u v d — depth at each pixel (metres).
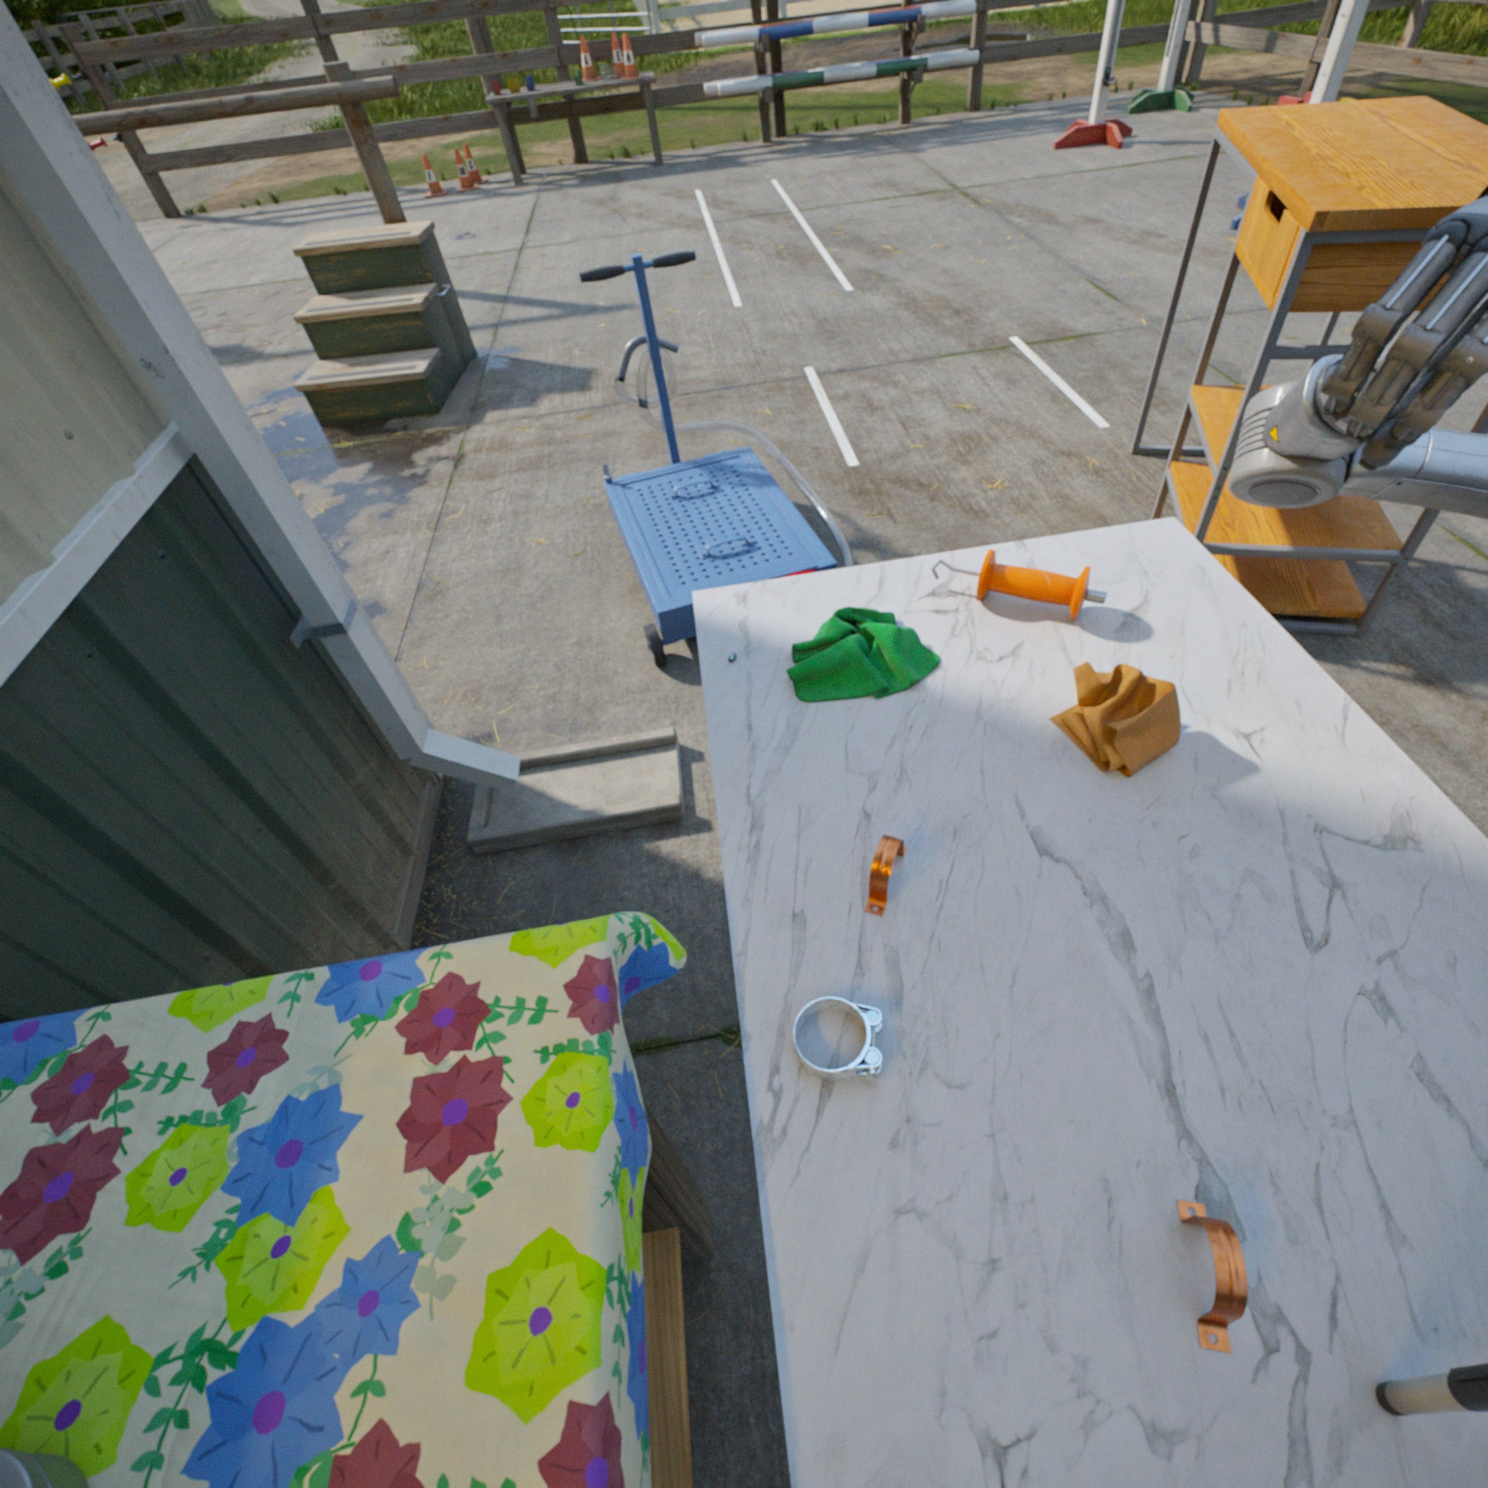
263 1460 0.427
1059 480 2.721
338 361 3.601
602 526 2.762
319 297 3.648
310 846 1.335
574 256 5.251
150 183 7.153
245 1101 0.566
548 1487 0.409
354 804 1.540
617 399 3.528
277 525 1.248
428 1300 0.472
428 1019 0.599
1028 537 2.493
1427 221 1.396
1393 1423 0.477
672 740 1.930
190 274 5.784
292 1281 0.485
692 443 3.157
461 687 2.209
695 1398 1.091
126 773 0.991
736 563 2.212
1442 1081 0.607
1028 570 1.021
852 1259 0.558
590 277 2.209
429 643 2.366
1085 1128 0.605
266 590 1.364
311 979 0.629
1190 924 0.716
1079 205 5.092
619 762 1.913
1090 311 3.791
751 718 0.951
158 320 1.040
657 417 3.358
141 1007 0.623
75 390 0.989
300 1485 0.419
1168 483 2.246
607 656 2.252
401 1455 0.424
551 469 3.101
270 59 19.626
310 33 6.598
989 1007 0.678
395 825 1.659
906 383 3.388
